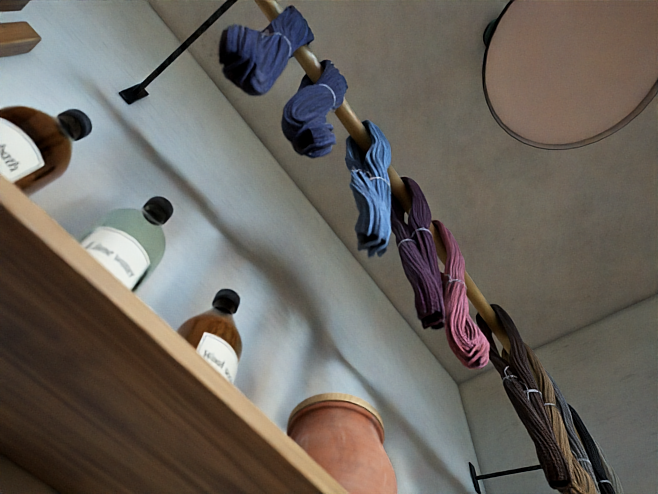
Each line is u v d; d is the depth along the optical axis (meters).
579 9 0.859
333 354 1.173
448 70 1.423
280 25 0.704
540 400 0.907
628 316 1.751
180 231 0.904
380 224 0.577
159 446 0.448
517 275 1.742
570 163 1.539
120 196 0.812
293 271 1.232
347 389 1.137
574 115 0.944
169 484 0.473
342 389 1.116
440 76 1.432
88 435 0.445
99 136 0.852
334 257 1.553
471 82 1.436
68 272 0.361
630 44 0.882
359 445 0.640
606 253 1.683
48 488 0.484
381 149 0.834
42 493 0.477
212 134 1.260
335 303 1.355
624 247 1.669
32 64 0.806
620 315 1.775
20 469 0.472
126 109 0.973
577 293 1.766
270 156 1.549
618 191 1.575
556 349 1.833
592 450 1.146
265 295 1.045
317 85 0.701
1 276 0.365
